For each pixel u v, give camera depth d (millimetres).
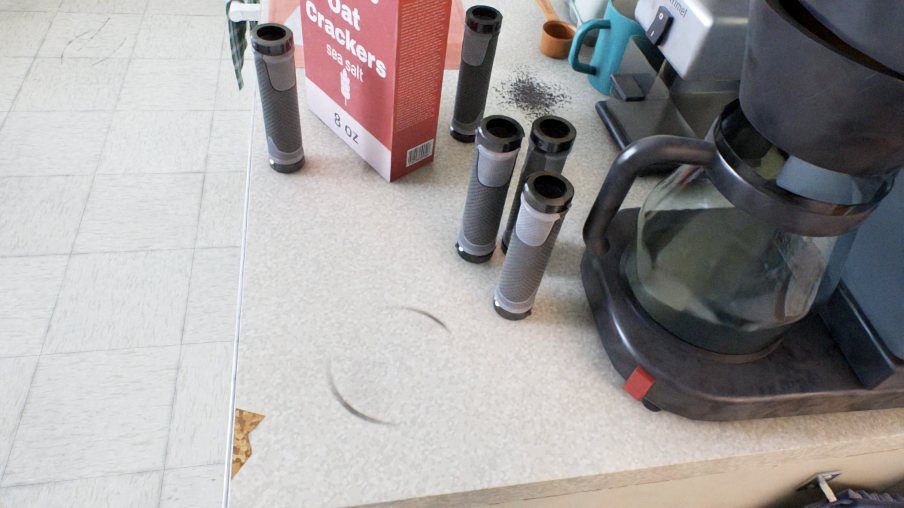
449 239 535
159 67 2137
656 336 440
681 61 525
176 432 1313
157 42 2233
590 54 766
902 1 232
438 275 507
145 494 1225
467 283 505
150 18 2329
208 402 1365
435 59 502
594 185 604
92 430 1295
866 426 461
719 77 531
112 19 2295
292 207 537
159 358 1421
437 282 502
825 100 285
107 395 1349
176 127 1945
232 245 1662
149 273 1571
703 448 433
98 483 1228
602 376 462
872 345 422
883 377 415
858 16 246
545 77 720
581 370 463
